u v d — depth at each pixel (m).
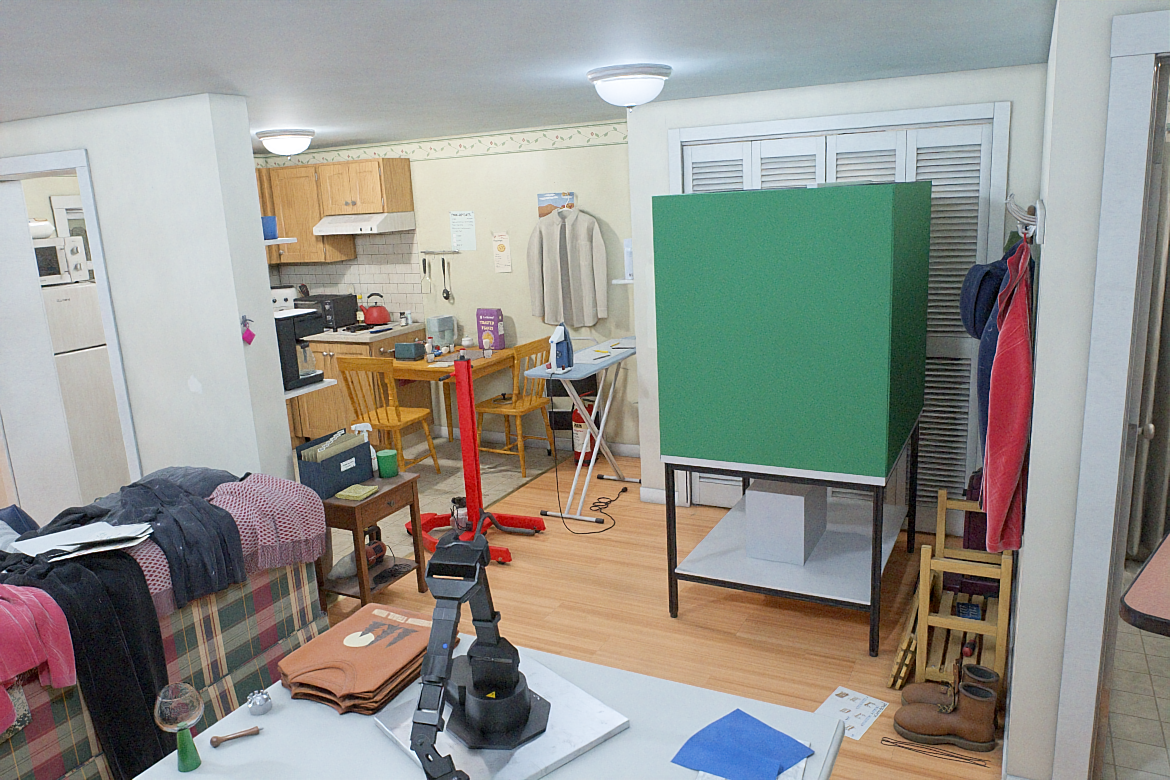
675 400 3.415
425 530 4.681
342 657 1.937
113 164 3.495
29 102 3.158
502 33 2.388
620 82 3.139
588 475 4.917
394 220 6.129
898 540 4.318
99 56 2.363
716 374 3.307
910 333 3.430
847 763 2.685
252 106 3.711
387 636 2.030
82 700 2.543
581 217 5.627
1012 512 2.442
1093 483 2.182
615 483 5.399
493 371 5.856
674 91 4.058
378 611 2.144
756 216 3.097
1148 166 2.032
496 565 4.289
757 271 3.141
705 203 3.176
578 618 3.708
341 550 4.579
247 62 2.610
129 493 3.077
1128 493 2.275
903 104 3.952
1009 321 2.367
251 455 3.556
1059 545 2.268
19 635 2.303
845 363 3.064
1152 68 1.932
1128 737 2.721
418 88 3.446
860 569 3.512
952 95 3.850
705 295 3.257
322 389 6.302
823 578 3.451
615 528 4.678
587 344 5.901
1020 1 2.299
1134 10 1.937
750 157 4.354
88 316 4.929
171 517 2.885
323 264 6.849
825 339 3.079
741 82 3.838
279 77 2.945
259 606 3.138
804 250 3.043
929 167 3.997
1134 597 1.518
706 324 3.281
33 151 3.667
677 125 4.469
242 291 3.417
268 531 3.092
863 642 3.385
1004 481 2.393
